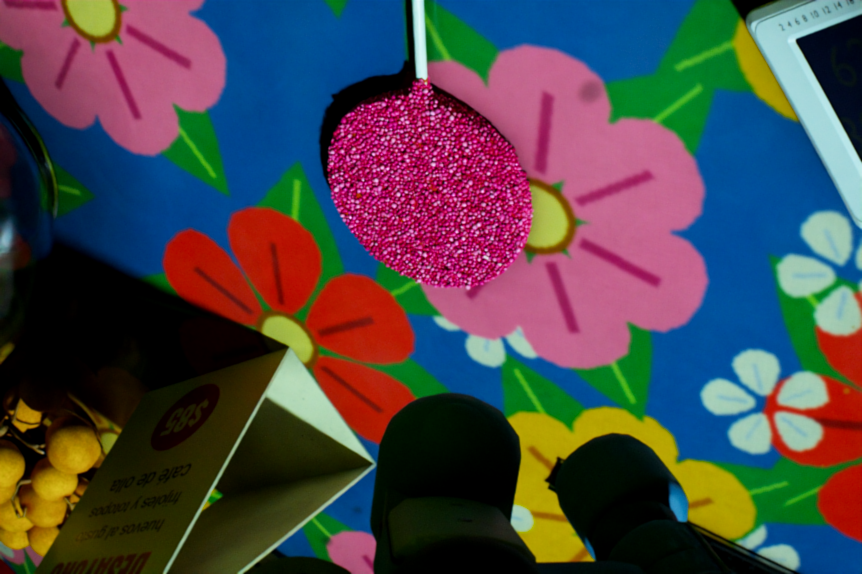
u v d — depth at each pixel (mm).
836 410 418
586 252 439
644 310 439
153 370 592
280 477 582
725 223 407
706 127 394
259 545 500
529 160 433
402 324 498
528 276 457
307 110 471
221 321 550
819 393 418
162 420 563
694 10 378
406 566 160
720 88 386
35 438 679
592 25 398
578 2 396
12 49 535
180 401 566
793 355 416
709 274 419
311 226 497
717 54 381
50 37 519
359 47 446
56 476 640
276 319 532
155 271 556
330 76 458
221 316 549
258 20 462
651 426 461
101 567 487
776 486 446
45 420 664
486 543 161
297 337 530
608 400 466
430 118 434
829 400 417
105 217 556
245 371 545
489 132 430
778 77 359
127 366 601
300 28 454
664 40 388
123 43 501
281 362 529
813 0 339
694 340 434
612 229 430
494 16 414
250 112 485
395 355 508
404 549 170
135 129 519
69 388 636
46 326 620
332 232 493
